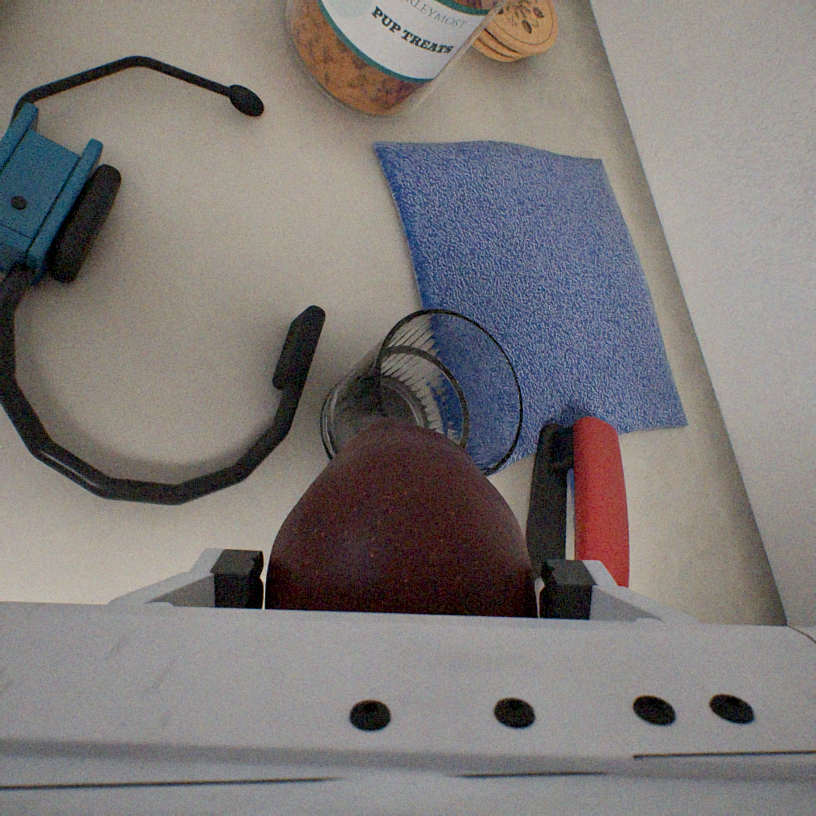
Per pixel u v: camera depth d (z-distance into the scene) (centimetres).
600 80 62.0
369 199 43.6
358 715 9.3
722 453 56.6
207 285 36.0
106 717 9.3
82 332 32.0
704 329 58.8
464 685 10.2
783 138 51.7
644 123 61.5
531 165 52.5
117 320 33.0
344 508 15.7
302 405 37.1
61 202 29.7
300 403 37.1
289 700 9.8
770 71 52.0
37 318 31.1
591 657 11.1
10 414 27.8
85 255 31.4
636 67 61.6
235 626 11.6
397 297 42.6
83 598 29.1
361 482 16.2
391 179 44.3
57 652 10.7
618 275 54.7
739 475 57.0
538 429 45.4
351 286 41.0
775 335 53.8
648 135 61.3
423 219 44.9
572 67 60.1
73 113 34.6
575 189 54.7
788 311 52.7
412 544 14.8
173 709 9.5
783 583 55.4
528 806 6.5
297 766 8.8
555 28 55.8
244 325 36.5
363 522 15.2
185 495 30.5
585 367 49.7
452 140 49.2
